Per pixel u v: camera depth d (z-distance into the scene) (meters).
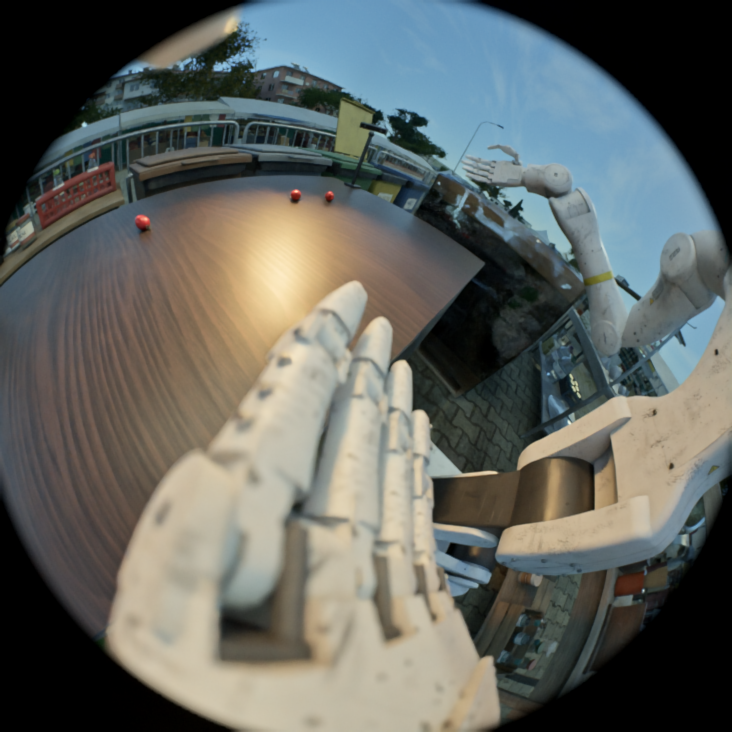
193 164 0.456
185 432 0.143
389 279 0.374
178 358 0.173
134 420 0.126
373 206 0.675
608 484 0.145
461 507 0.326
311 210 0.476
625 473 0.112
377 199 0.781
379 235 0.496
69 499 0.054
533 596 0.542
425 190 1.990
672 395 0.080
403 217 0.707
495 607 0.508
